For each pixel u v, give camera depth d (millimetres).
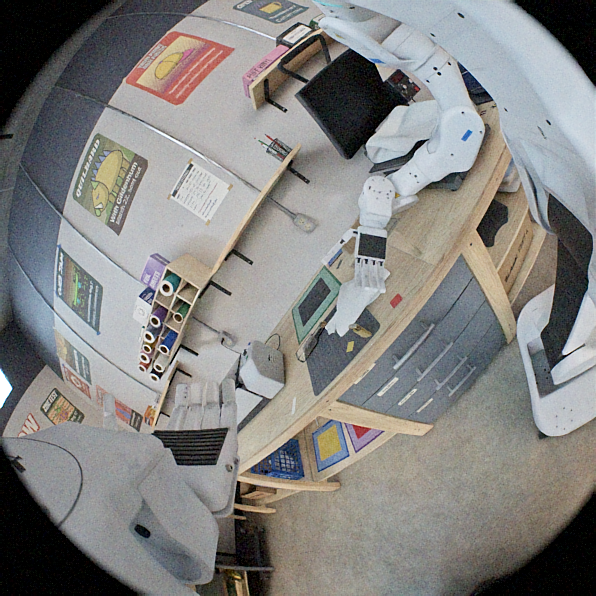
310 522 968
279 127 867
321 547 730
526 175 166
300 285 1195
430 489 648
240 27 537
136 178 806
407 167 445
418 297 483
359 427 1091
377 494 844
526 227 643
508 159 376
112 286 986
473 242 503
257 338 1278
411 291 505
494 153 405
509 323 697
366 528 695
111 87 480
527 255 695
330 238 1124
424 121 542
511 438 497
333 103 582
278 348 1011
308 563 641
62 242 771
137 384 1284
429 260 500
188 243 1005
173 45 488
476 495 440
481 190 420
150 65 514
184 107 720
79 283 910
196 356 1262
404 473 830
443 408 830
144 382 1285
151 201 879
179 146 805
